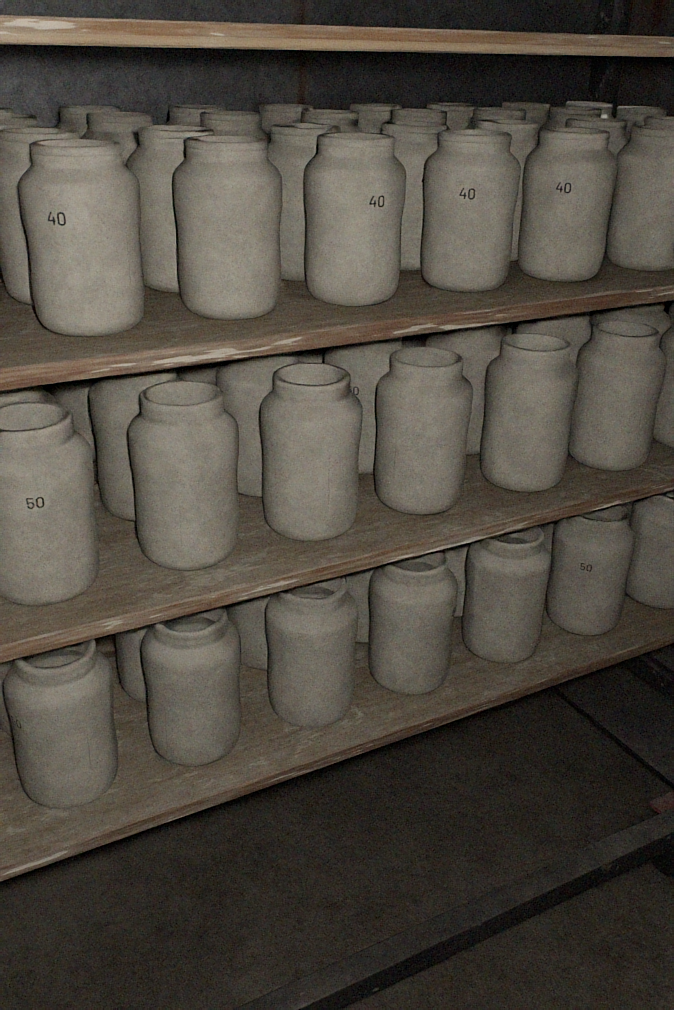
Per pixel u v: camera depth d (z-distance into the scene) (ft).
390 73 4.243
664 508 3.357
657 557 3.403
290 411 2.426
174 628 2.734
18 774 2.652
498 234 2.478
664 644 3.361
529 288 2.619
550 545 3.475
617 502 2.943
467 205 2.425
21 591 2.221
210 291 2.191
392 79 4.259
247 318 2.250
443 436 2.623
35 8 3.483
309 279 2.401
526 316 2.485
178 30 1.803
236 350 2.119
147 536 2.395
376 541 2.604
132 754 2.736
